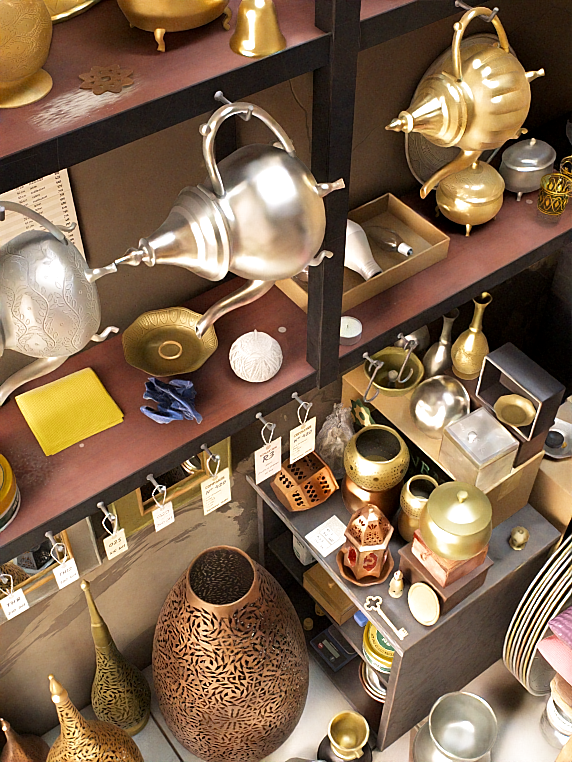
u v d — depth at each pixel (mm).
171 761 1758
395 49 1215
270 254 835
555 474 1558
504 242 1343
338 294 1090
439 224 1369
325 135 918
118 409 1132
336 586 1666
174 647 1458
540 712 1821
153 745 1777
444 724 1722
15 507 1032
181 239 813
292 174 826
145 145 1062
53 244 740
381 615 1449
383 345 1233
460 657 1686
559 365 2033
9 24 707
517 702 1834
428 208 1394
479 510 1324
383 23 866
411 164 1338
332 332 1132
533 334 2035
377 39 874
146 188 1103
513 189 1389
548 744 1780
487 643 1746
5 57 719
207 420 1125
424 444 1486
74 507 1038
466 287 1274
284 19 858
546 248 1345
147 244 807
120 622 1708
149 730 1796
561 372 2038
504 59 927
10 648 1537
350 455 1463
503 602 1631
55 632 1592
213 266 828
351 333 1202
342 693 1813
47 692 1704
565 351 1996
